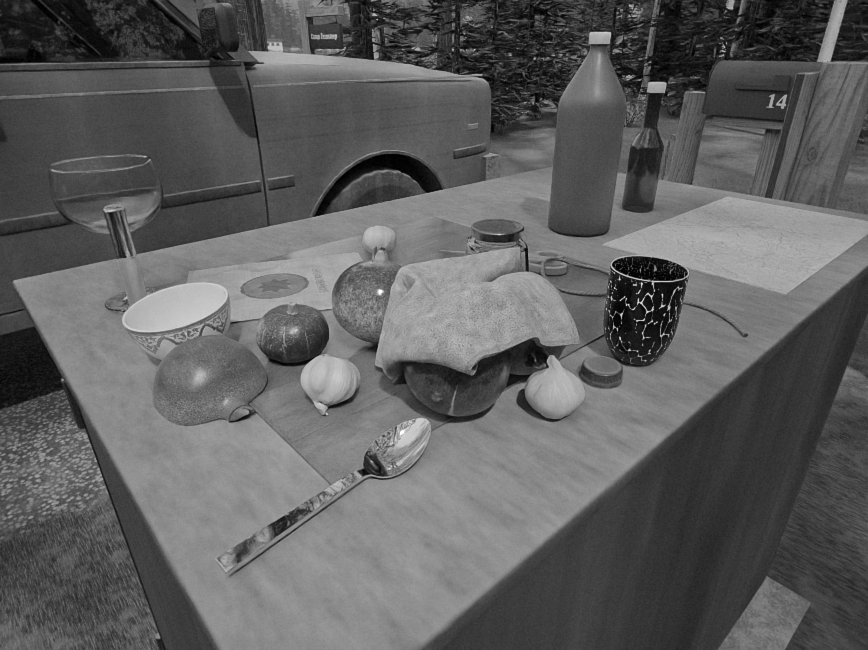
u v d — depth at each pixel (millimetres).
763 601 1479
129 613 1453
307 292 724
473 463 432
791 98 1186
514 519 381
